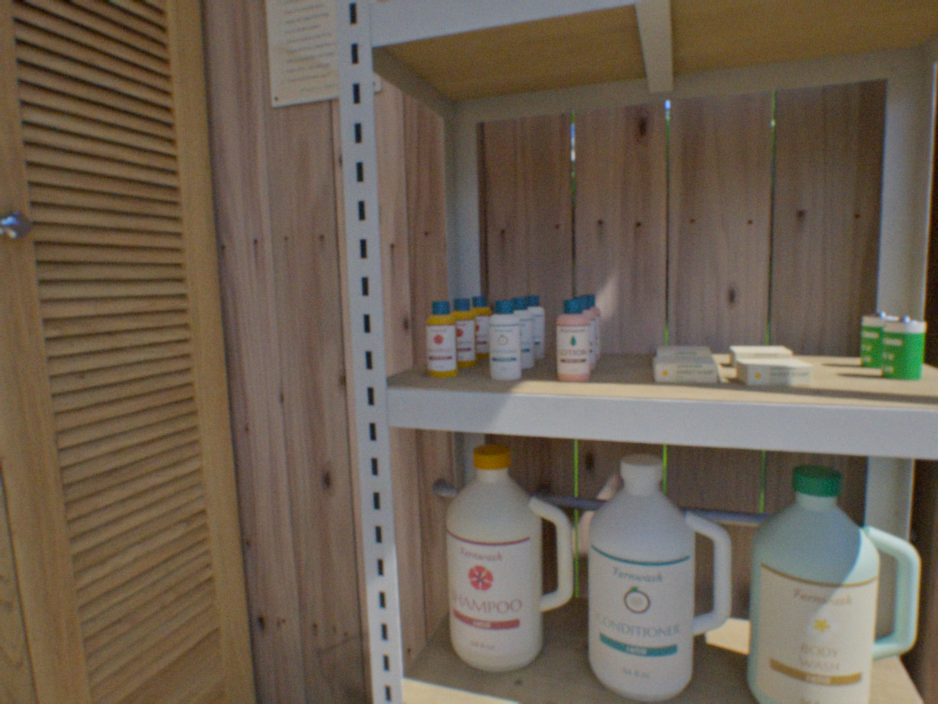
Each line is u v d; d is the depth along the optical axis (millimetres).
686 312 818
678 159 796
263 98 991
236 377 1080
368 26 541
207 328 1012
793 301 774
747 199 776
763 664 613
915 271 672
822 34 616
